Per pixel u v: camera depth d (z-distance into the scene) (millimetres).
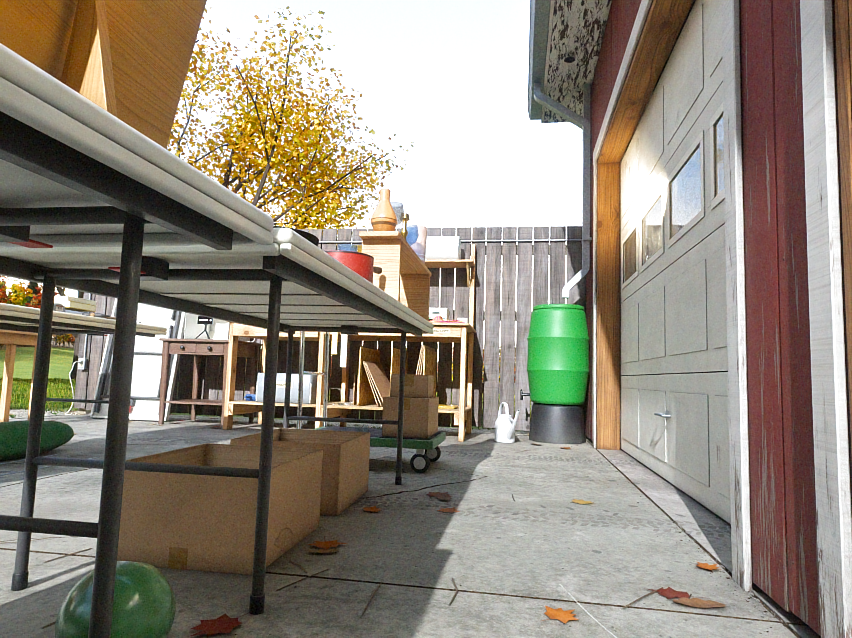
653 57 2942
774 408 1270
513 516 2037
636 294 3671
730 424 1479
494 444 4251
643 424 3380
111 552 732
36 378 1279
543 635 1096
